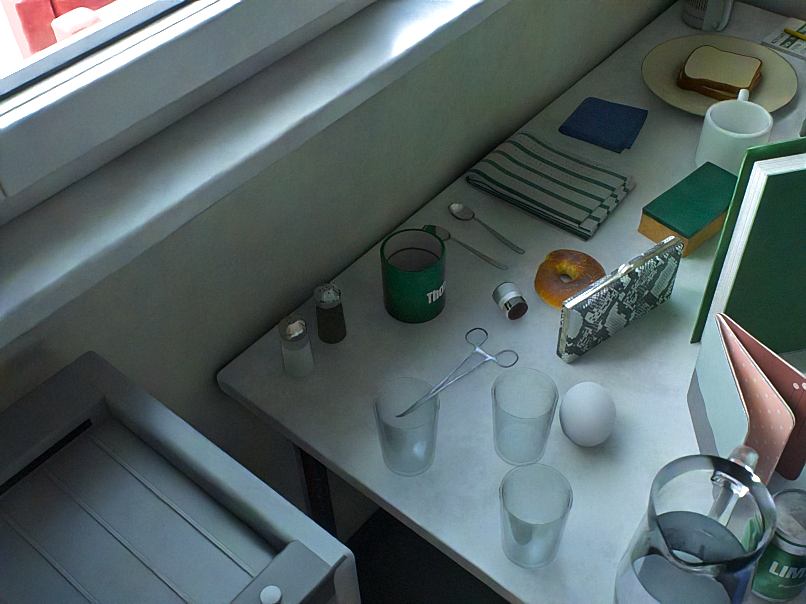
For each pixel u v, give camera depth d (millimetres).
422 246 1201
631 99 1532
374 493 1032
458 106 1318
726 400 957
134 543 781
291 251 1166
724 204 1275
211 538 780
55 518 800
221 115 932
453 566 1759
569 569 960
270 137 905
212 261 1057
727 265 1049
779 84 1528
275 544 768
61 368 951
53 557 774
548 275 1217
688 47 1612
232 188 887
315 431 1088
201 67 886
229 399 1210
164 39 843
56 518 800
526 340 1176
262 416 1123
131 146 892
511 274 1259
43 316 779
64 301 789
